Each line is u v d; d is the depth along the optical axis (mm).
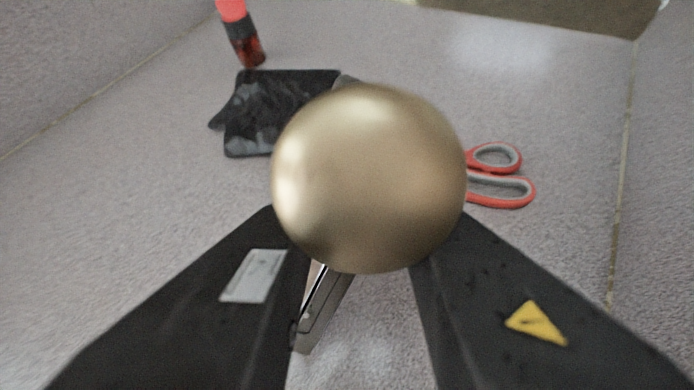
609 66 329
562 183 252
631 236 205
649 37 318
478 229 78
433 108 60
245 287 61
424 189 60
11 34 316
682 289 149
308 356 198
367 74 367
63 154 341
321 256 70
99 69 396
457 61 363
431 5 2252
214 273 65
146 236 265
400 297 213
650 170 216
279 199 66
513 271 63
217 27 479
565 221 233
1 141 341
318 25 449
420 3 2288
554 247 222
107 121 368
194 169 306
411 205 61
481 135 292
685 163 185
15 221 291
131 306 230
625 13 1930
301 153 61
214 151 318
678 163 191
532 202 245
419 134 58
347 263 69
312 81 339
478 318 52
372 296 216
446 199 62
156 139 339
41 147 352
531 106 307
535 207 242
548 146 276
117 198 294
